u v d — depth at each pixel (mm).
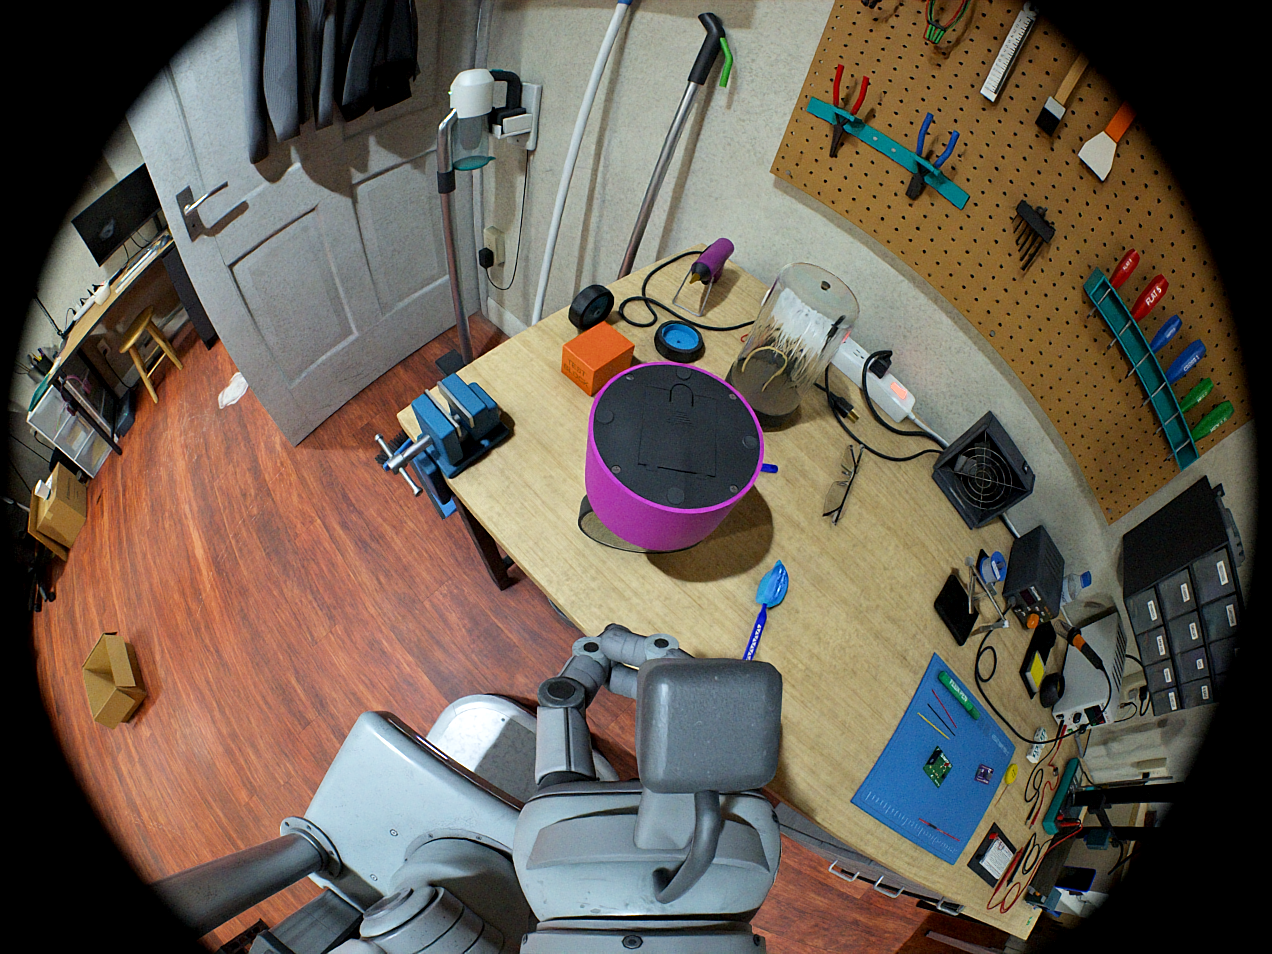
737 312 664
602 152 745
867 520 531
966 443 511
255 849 151
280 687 894
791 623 455
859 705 420
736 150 569
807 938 724
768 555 487
